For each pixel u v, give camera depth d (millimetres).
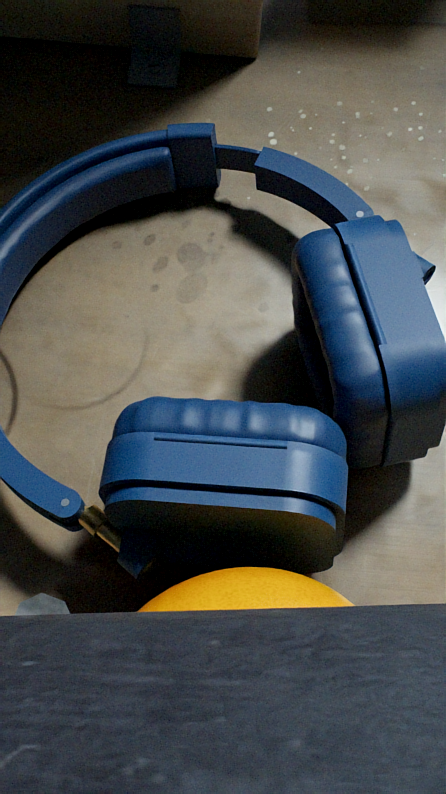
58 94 437
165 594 288
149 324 395
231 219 415
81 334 392
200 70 444
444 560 362
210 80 443
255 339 394
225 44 439
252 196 420
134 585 355
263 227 414
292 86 443
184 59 447
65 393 382
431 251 412
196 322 396
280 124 435
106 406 381
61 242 408
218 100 438
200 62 446
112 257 406
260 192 421
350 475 373
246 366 389
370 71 447
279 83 443
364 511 368
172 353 390
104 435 376
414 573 360
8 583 353
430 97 443
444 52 453
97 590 354
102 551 359
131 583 355
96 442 375
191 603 274
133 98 437
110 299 399
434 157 430
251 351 392
